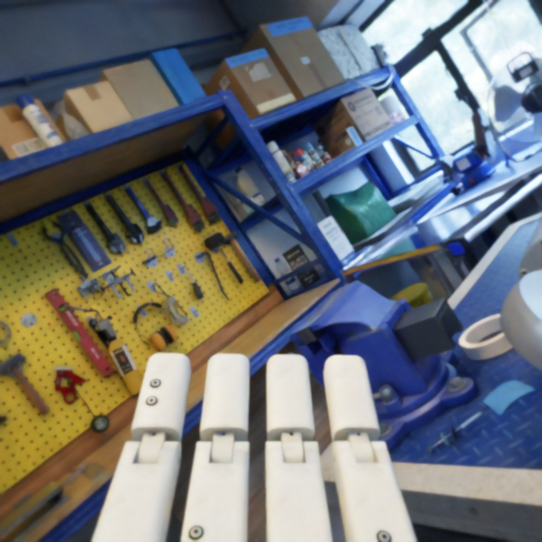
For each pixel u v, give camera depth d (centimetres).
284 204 235.5
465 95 314.7
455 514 53.7
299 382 14.8
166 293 237.4
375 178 368.4
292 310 228.7
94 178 227.2
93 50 266.3
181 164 265.1
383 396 70.5
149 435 13.3
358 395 14.5
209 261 256.9
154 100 210.0
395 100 322.6
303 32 275.3
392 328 70.1
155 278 236.4
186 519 10.9
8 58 237.4
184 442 227.1
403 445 67.4
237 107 231.7
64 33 259.2
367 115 292.0
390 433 68.5
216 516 10.9
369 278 339.2
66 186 214.7
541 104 240.9
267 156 233.4
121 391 211.5
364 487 11.8
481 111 278.6
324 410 260.4
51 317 204.3
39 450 187.6
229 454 12.9
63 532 141.3
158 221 243.0
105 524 10.6
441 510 55.1
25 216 214.3
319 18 294.2
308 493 11.6
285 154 261.9
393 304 75.5
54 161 172.7
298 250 267.0
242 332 257.6
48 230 214.2
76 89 190.4
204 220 262.8
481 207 178.5
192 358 237.0
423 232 202.7
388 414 71.4
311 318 75.9
